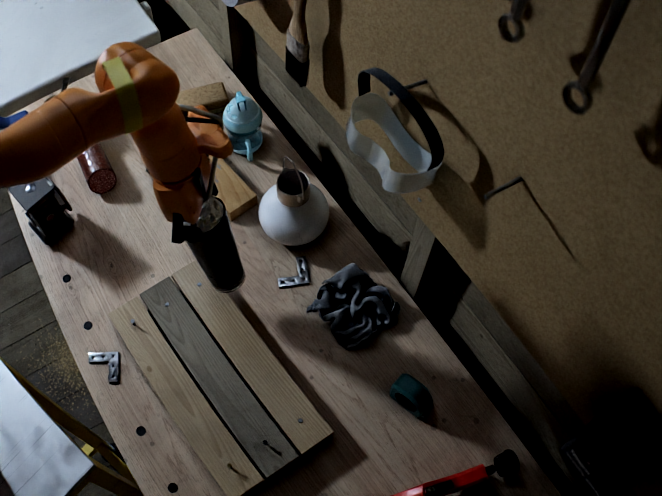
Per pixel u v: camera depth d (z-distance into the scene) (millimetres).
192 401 1036
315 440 1008
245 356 1083
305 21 985
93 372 1092
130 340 1090
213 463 981
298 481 1006
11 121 1312
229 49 1451
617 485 645
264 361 1079
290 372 1109
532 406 1065
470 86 698
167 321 1112
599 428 681
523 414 1111
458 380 1107
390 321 1146
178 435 1040
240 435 1009
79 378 1988
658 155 491
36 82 1548
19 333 2061
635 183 534
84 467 991
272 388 1054
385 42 810
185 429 1010
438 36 702
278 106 1490
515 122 658
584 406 785
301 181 1097
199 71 1494
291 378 1065
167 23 2059
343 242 1252
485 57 647
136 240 1242
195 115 819
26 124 569
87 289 1180
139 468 1004
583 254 656
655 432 646
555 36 537
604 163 562
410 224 1172
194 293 1143
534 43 568
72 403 1940
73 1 1737
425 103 801
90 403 1945
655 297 573
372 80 894
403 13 739
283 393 1050
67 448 1006
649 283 574
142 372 1098
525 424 1122
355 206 1369
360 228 1405
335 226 1271
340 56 943
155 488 987
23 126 567
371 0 785
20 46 1631
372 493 997
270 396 1047
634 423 680
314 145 1408
